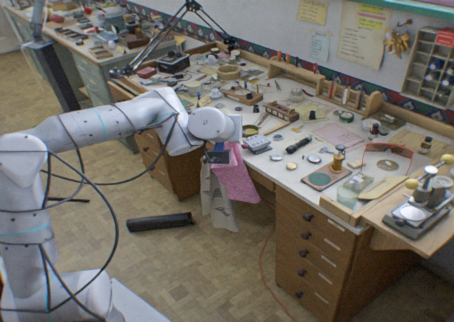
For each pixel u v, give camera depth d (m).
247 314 1.801
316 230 1.290
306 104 1.694
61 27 2.842
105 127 0.940
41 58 2.825
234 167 1.434
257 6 1.873
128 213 2.385
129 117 0.972
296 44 1.811
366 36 1.500
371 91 1.626
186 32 2.503
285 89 1.819
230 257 2.071
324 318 1.635
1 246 0.809
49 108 3.552
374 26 1.451
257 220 2.278
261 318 1.782
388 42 1.360
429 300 1.809
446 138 1.434
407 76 1.421
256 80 1.912
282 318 1.776
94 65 2.376
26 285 0.818
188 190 2.428
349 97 1.697
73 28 2.856
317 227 1.274
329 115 1.610
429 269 1.938
